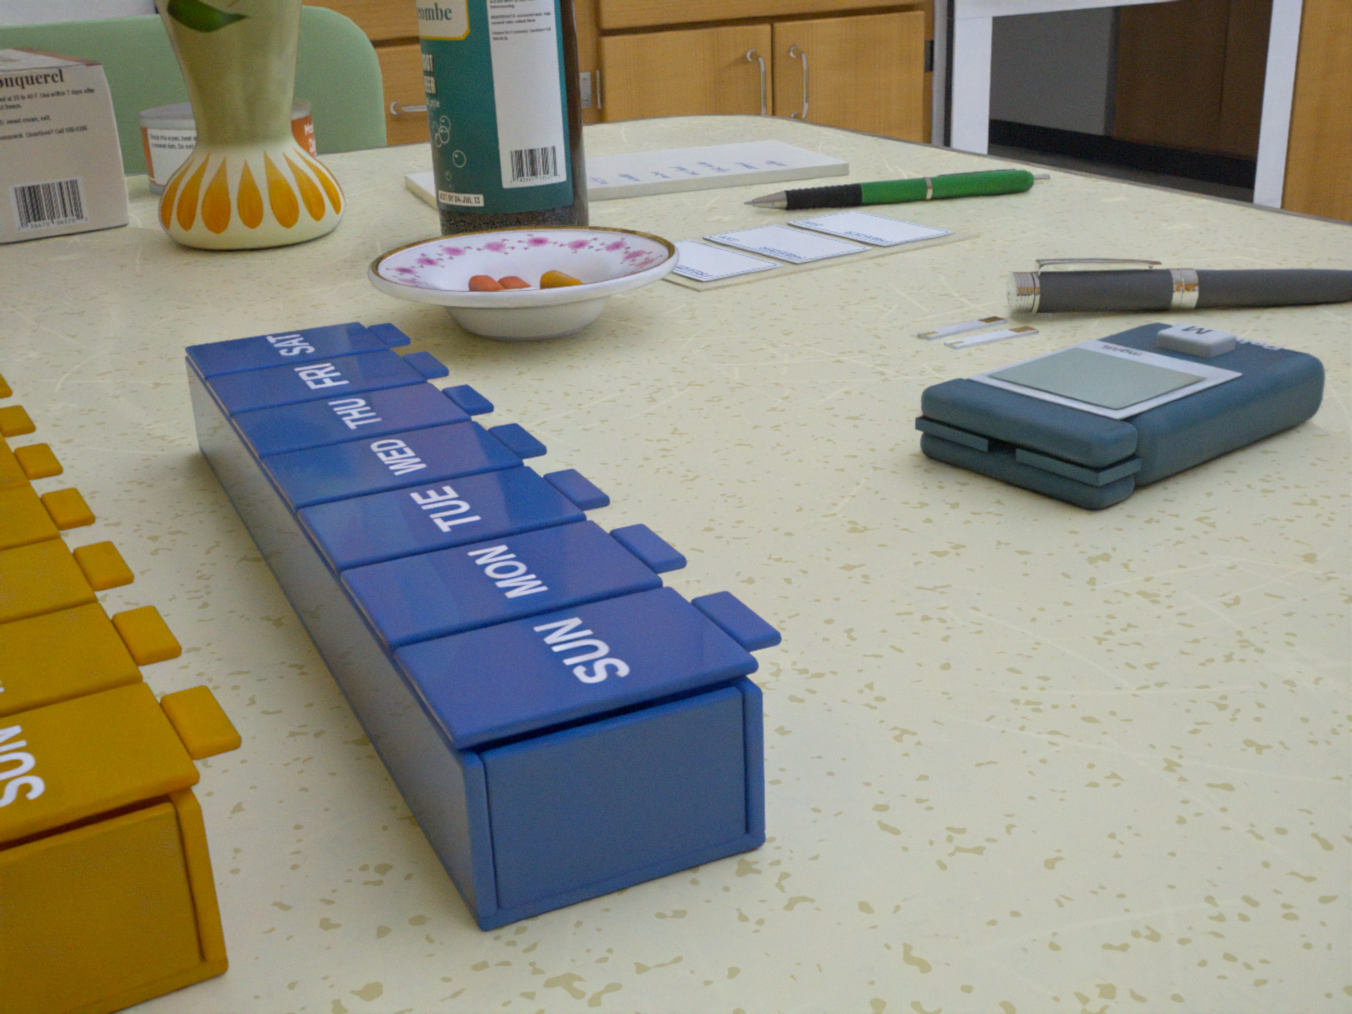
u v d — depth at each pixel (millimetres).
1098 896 211
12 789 192
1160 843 222
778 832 229
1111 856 220
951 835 226
